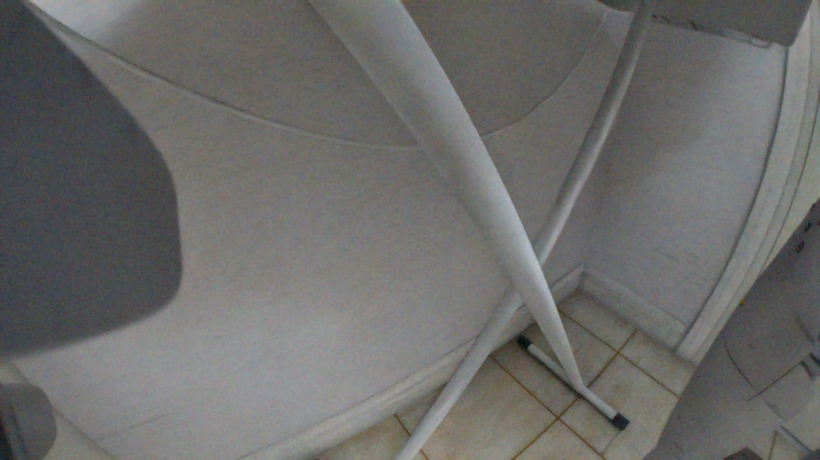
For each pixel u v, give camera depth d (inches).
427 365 26.99
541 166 23.22
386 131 14.74
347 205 15.47
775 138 13.86
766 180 15.80
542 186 24.53
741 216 19.27
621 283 34.10
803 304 3.54
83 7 4.78
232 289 13.78
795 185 13.49
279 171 12.72
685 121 21.46
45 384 8.40
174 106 8.98
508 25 15.36
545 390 27.93
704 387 6.73
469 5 13.50
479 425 25.62
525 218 25.13
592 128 11.51
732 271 20.90
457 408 27.28
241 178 11.87
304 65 11.12
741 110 16.15
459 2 13.14
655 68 21.80
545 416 25.57
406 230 18.44
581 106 22.91
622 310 34.39
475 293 25.89
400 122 14.91
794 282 3.86
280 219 13.75
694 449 7.06
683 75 19.71
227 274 13.32
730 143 18.25
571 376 19.11
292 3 9.51
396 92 3.59
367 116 13.81
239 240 13.00
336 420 23.05
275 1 9.13
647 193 27.80
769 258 17.40
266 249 13.99
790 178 13.79
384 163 15.53
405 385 25.98
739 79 15.12
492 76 16.59
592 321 34.86
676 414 8.01
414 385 26.79
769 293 4.72
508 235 6.02
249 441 19.01
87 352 9.91
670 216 26.21
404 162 16.17
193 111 9.51
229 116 10.44
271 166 12.41
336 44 11.37
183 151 9.95
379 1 2.71
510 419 25.80
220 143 10.71
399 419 26.61
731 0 6.77
